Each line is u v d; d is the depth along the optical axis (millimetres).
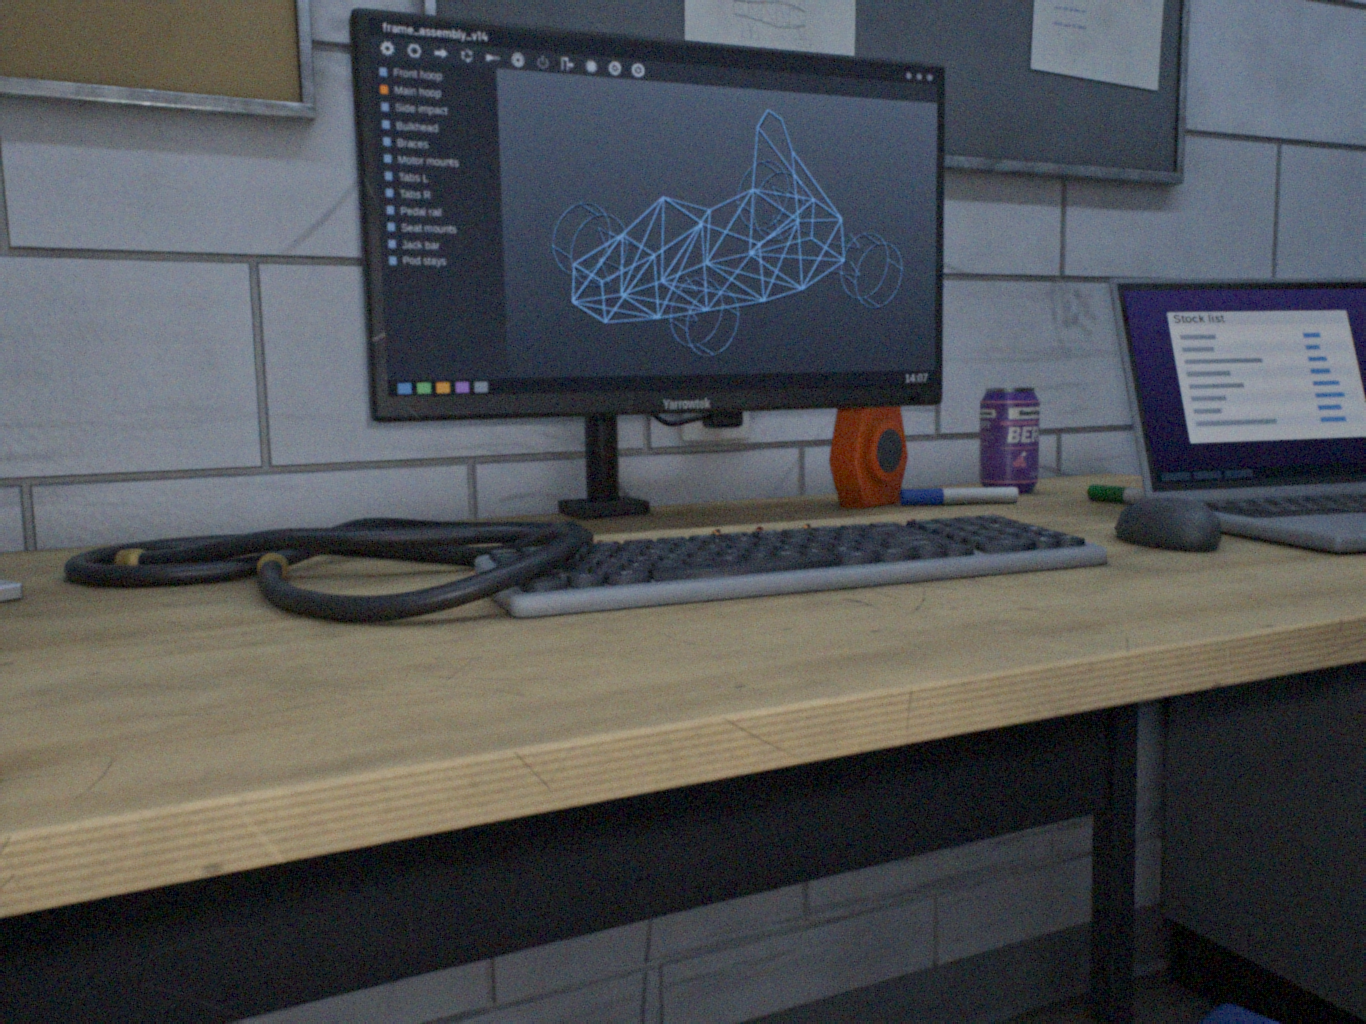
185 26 1028
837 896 1442
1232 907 1561
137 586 818
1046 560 812
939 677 536
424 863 1124
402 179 906
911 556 787
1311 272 1708
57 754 450
